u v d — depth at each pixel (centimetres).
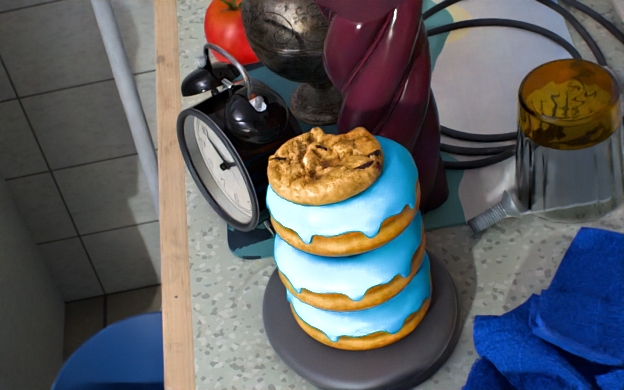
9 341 170.9
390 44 73.9
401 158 72.5
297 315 76.3
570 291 78.3
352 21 72.3
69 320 203.0
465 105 93.0
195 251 87.1
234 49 97.6
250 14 87.3
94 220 193.4
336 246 70.2
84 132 180.5
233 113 79.5
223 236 87.7
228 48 97.6
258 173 80.9
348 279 71.1
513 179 86.6
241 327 81.4
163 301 84.6
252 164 80.6
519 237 83.0
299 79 89.3
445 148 89.3
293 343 77.6
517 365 70.2
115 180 187.9
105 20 149.3
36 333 185.0
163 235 89.1
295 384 77.4
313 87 93.8
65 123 178.8
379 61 74.6
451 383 75.4
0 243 175.8
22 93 174.1
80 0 164.2
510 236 83.2
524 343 69.9
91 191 188.9
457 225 84.7
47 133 179.8
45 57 170.1
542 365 69.8
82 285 203.6
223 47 97.7
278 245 74.5
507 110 91.9
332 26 73.9
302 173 70.8
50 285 198.5
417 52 76.7
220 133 80.6
